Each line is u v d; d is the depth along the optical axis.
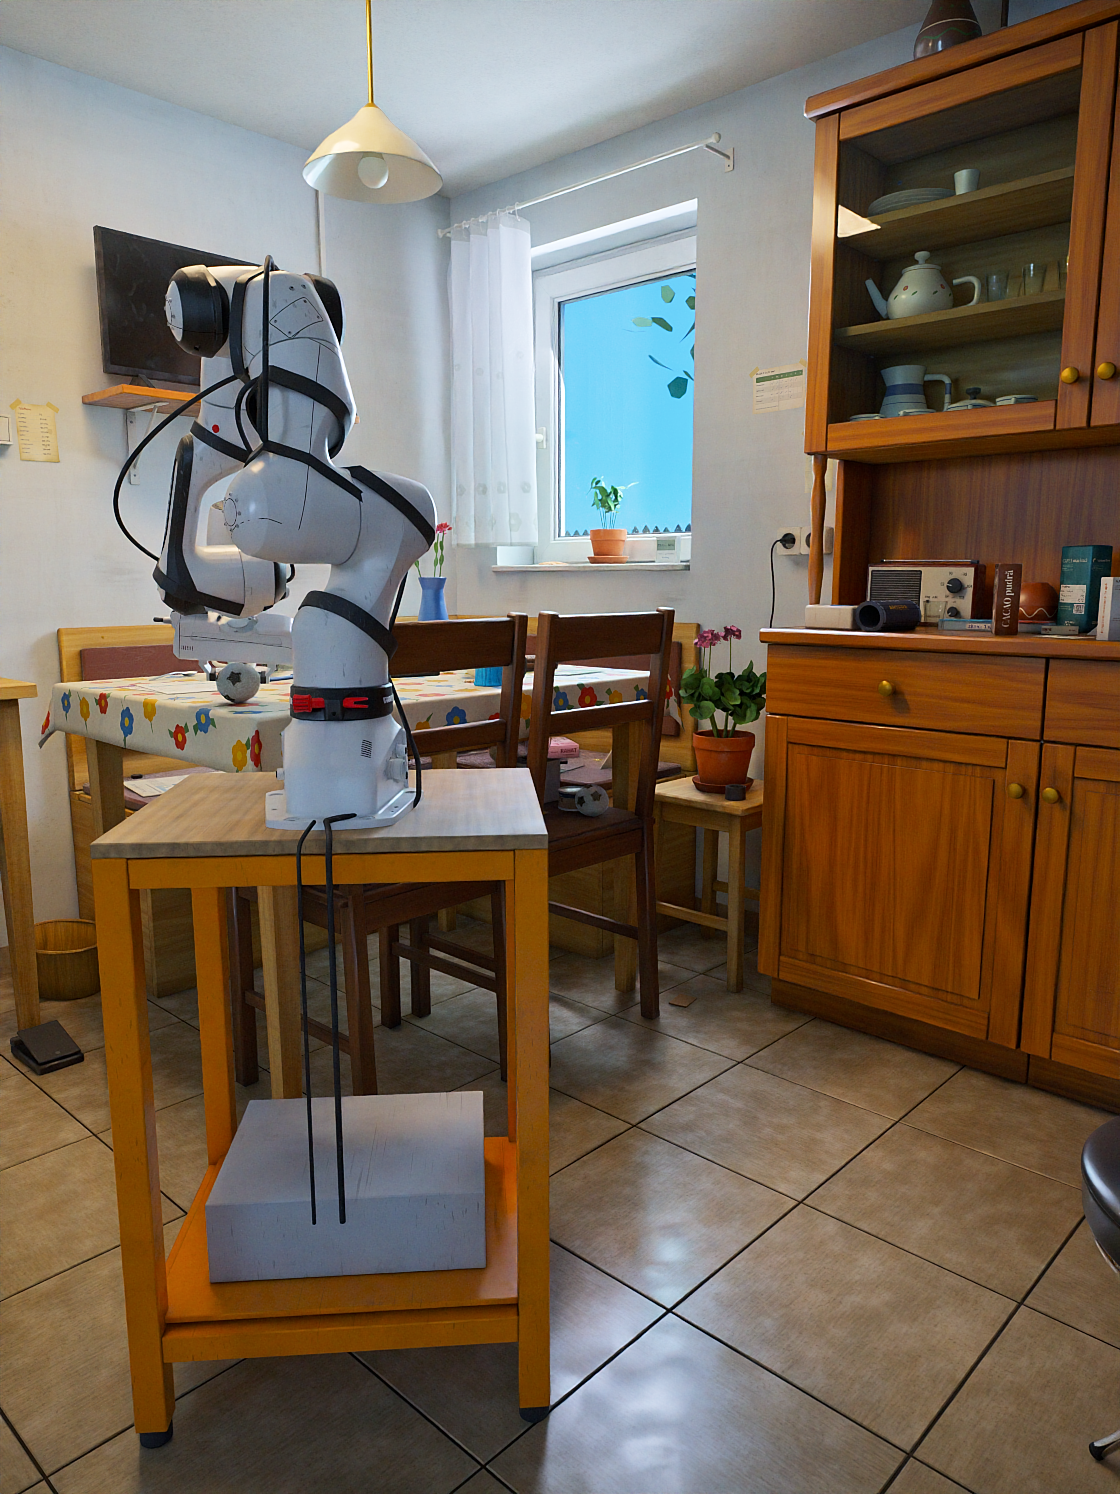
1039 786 1.866
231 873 1.063
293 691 1.196
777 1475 1.127
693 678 2.453
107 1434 1.182
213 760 1.675
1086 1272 1.456
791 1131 1.827
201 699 1.820
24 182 2.393
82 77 2.458
